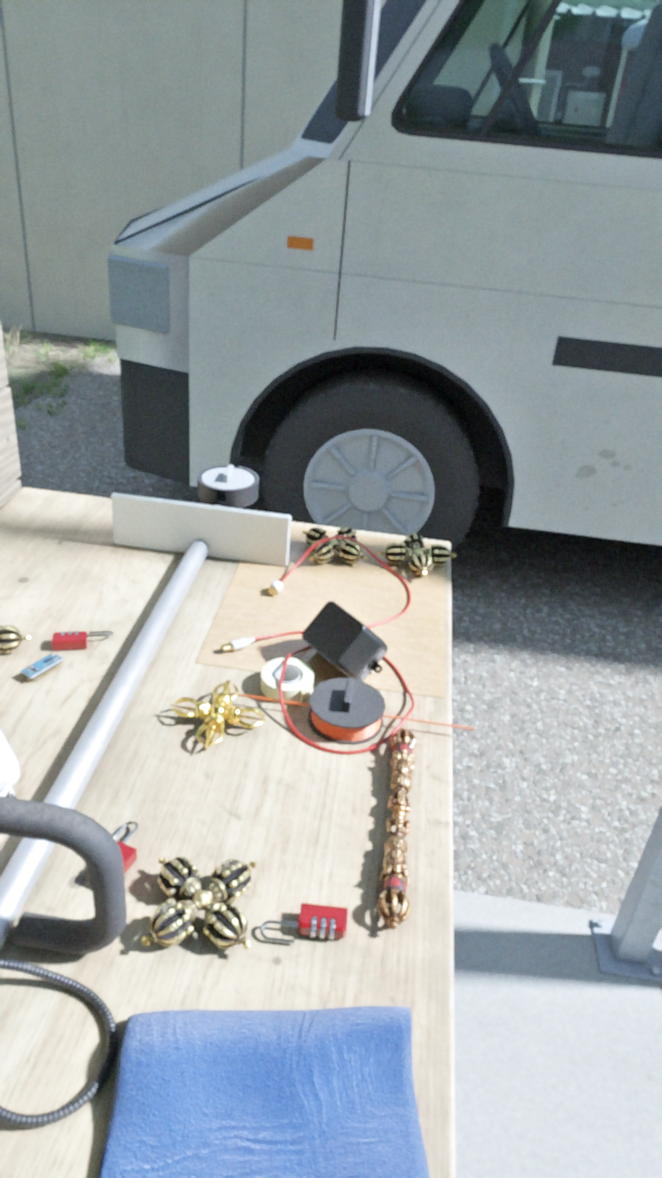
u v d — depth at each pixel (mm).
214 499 1209
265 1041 533
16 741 789
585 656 2498
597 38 9658
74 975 592
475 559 2967
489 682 2349
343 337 2308
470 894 1716
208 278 2273
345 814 742
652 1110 1373
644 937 1562
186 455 2557
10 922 606
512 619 2643
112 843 547
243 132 4307
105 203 4574
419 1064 557
